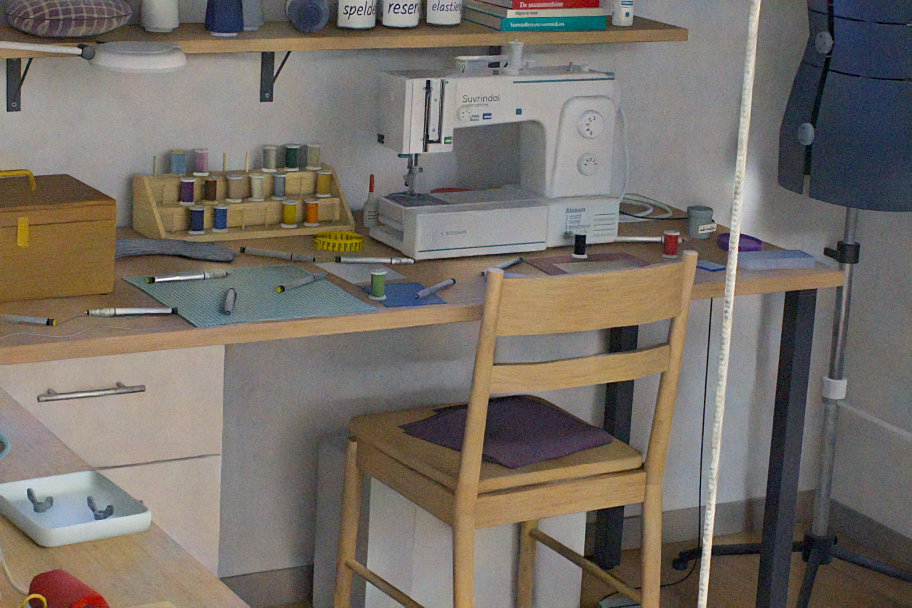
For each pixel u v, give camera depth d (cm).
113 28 363.4
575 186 389.2
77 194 340.7
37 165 377.3
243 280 355.0
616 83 392.2
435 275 365.8
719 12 438.5
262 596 419.3
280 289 347.9
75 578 182.4
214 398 333.8
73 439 324.2
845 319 429.8
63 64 375.1
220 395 334.2
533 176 391.4
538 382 350.9
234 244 378.9
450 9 394.7
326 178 393.3
